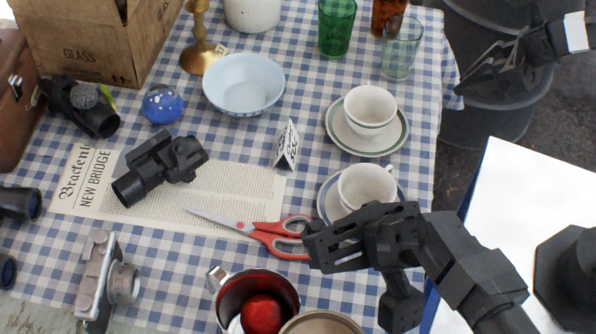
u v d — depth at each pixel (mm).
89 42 1002
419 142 1015
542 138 2021
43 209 920
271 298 784
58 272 856
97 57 1029
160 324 815
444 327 917
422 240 570
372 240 657
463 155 1968
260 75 1077
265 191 949
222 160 984
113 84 1075
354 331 615
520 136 2009
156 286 849
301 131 1023
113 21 947
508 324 499
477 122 1875
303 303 839
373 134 983
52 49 1037
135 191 897
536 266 972
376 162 988
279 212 927
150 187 916
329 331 619
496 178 1089
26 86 959
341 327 619
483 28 1602
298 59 1127
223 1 1145
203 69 1094
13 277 843
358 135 1016
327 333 618
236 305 812
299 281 859
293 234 893
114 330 807
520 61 796
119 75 1054
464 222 1033
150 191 945
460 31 1662
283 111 1049
